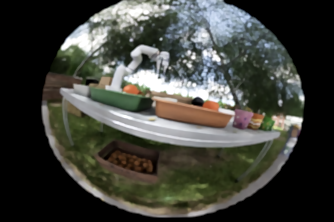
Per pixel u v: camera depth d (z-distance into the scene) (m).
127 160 0.512
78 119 0.763
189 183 0.374
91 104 0.148
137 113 0.204
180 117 0.203
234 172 0.422
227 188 0.197
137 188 0.233
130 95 0.189
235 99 2.468
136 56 0.503
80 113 0.834
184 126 0.176
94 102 0.182
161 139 0.151
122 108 0.201
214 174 0.474
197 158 0.812
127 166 0.418
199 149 1.062
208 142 0.150
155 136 0.150
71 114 0.719
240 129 0.220
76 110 0.779
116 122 0.148
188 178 0.446
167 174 0.487
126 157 0.553
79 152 0.257
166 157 0.773
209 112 0.196
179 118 0.204
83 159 0.222
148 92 0.626
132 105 0.197
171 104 0.195
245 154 0.779
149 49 0.494
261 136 0.151
